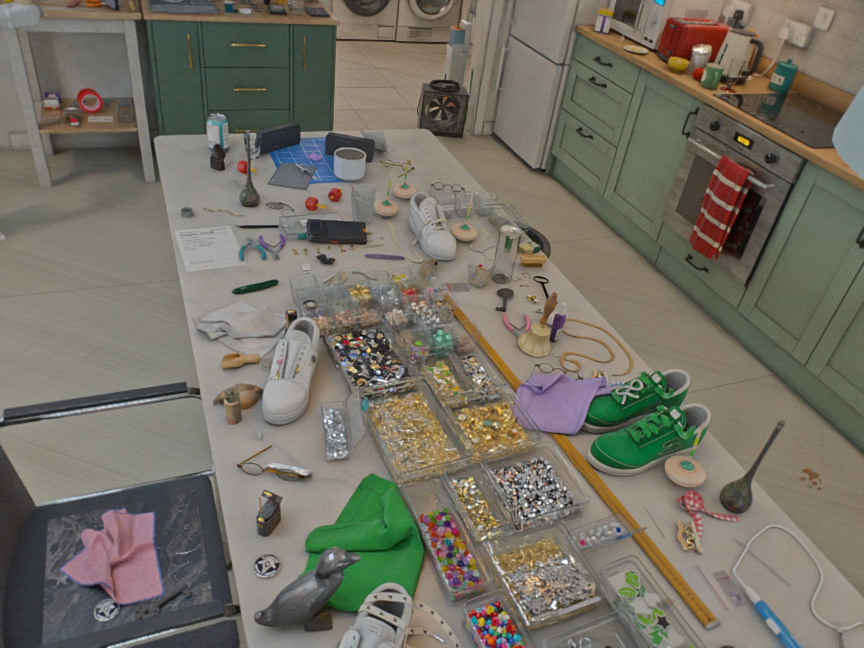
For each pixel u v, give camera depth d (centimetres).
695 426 138.2
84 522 146.0
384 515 116.2
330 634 102.5
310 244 190.4
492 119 477.5
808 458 258.0
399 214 210.7
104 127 344.0
